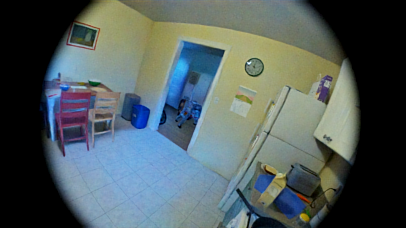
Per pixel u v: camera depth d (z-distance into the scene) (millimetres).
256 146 1227
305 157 1016
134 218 1053
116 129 2347
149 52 2725
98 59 2023
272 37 1560
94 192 1096
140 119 2620
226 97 2036
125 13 1976
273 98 1717
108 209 1012
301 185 841
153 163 1920
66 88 1349
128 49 2445
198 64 4529
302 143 1024
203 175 2076
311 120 973
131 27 2240
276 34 1433
